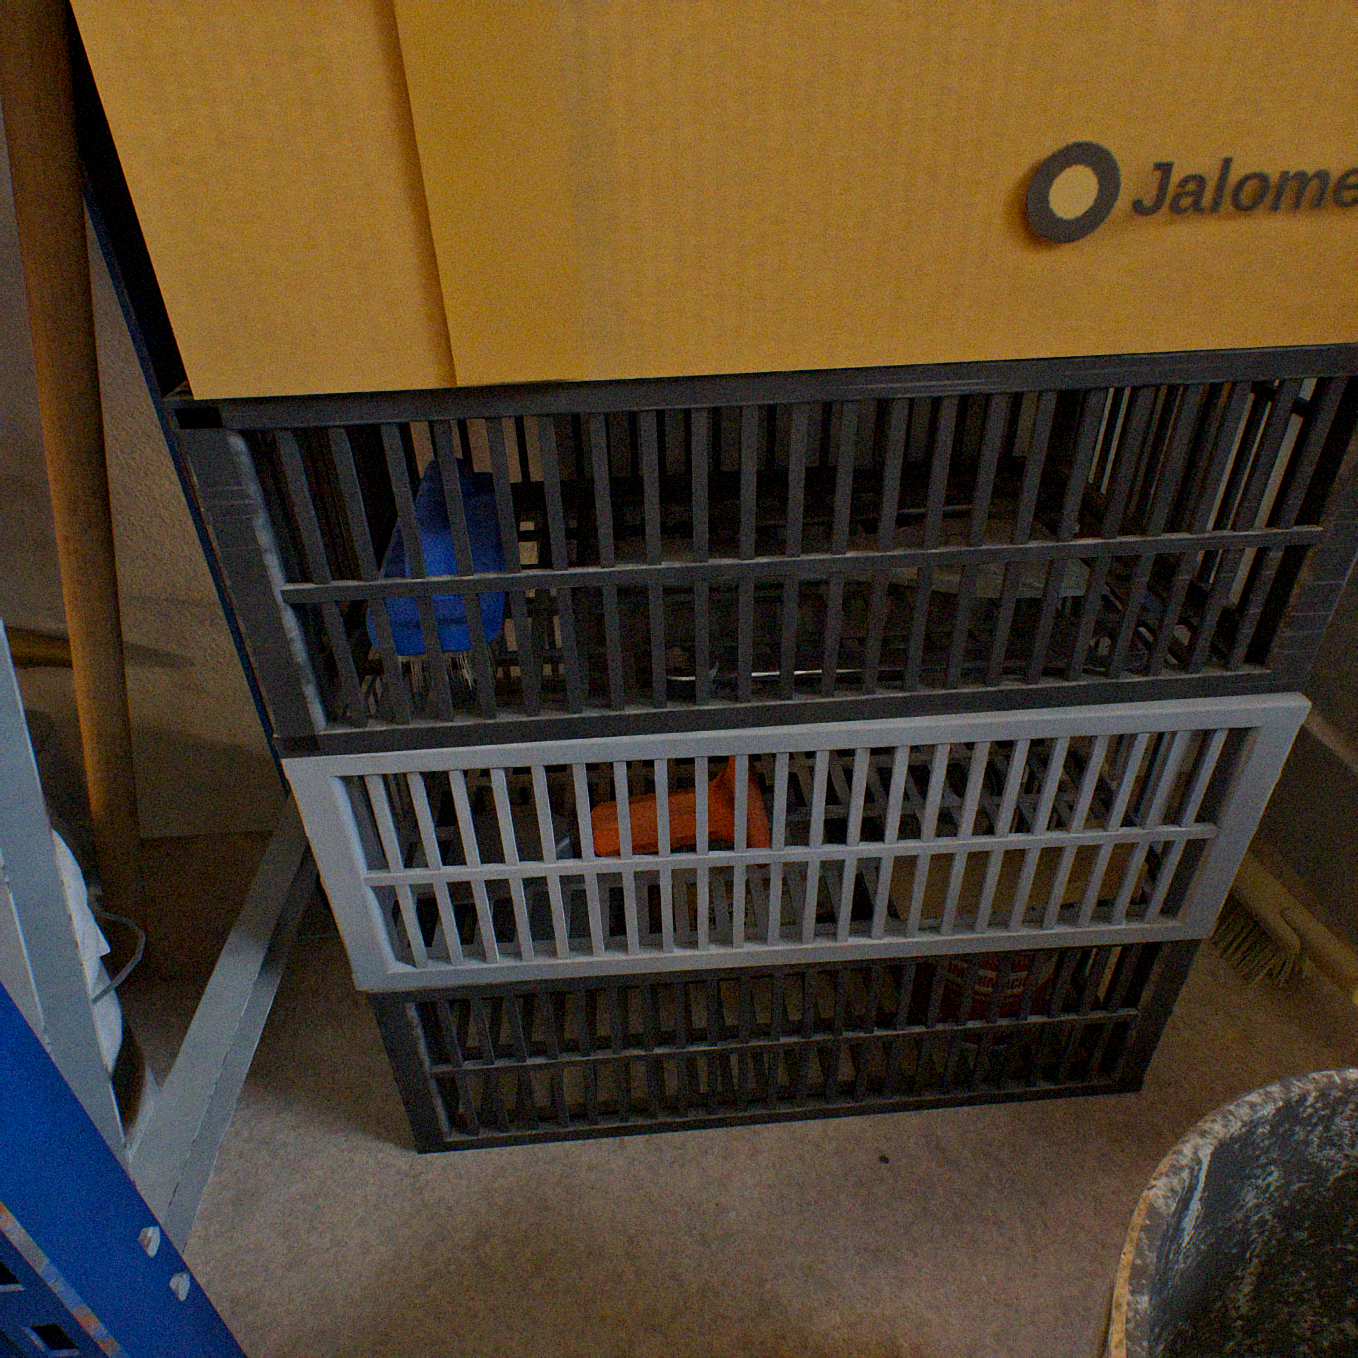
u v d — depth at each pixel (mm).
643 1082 661
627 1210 587
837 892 575
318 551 380
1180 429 379
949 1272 553
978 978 630
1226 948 746
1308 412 436
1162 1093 644
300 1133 636
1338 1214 401
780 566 399
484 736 435
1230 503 498
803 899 571
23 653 738
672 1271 557
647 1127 623
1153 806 485
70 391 470
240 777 856
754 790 550
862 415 706
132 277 502
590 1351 523
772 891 505
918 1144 618
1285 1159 380
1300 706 451
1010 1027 594
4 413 664
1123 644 436
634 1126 622
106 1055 522
